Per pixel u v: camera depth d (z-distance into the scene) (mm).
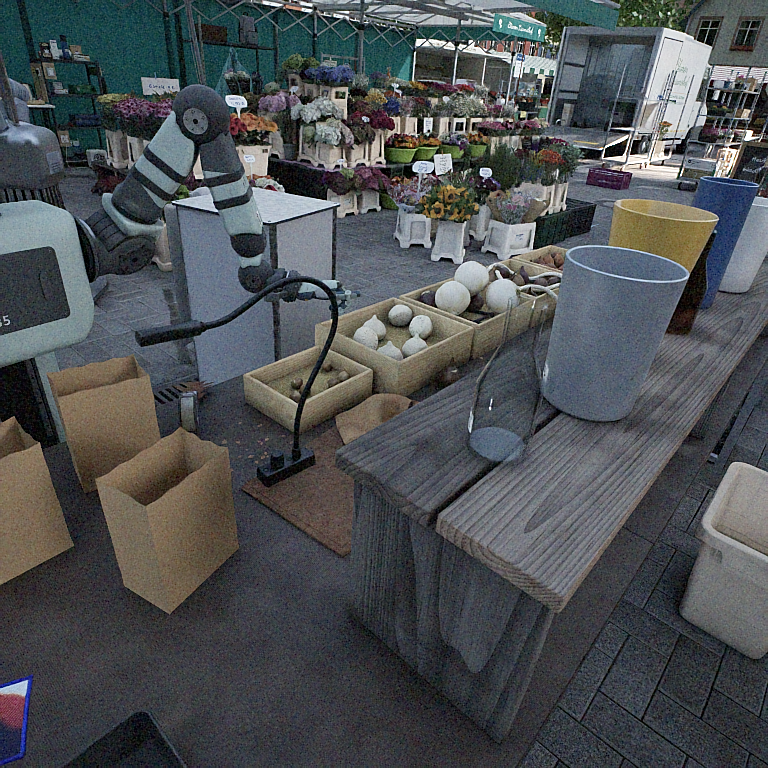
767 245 931
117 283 3506
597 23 6938
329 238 2035
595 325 503
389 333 1202
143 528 535
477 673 481
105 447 737
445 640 498
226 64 7498
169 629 577
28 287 848
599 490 462
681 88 13544
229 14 8279
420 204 4154
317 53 9715
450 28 10812
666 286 472
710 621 1462
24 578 619
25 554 620
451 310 1268
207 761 469
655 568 1689
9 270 818
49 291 874
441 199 4101
